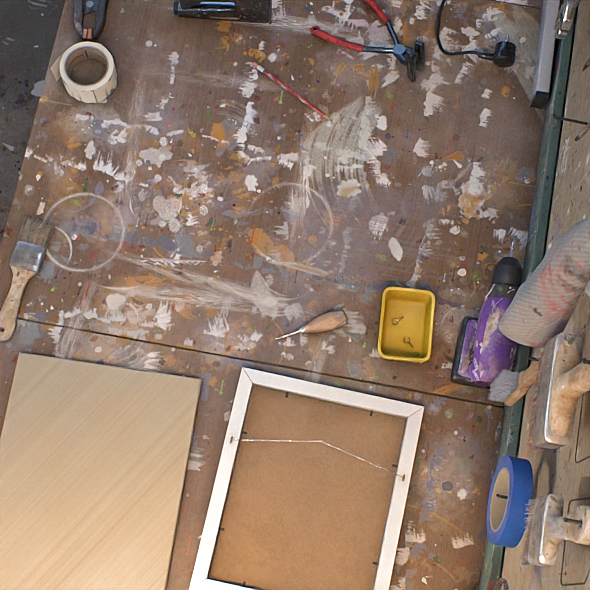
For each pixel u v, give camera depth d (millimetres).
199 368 1872
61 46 2015
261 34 2028
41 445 1817
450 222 1944
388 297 1894
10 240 1923
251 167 1963
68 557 1773
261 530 1797
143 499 1798
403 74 2013
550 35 1982
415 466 1837
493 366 1656
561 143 1744
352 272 1918
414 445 1818
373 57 2020
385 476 1822
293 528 1799
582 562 1176
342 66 2015
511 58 1985
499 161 1974
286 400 1851
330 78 2008
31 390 1839
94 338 1882
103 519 1789
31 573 1766
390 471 1800
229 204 1945
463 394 1868
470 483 1831
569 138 1685
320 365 1877
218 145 1973
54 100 1989
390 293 1879
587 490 1210
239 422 1822
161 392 1842
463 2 2051
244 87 2001
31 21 2993
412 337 1889
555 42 2026
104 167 1959
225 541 1792
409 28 2036
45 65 2962
